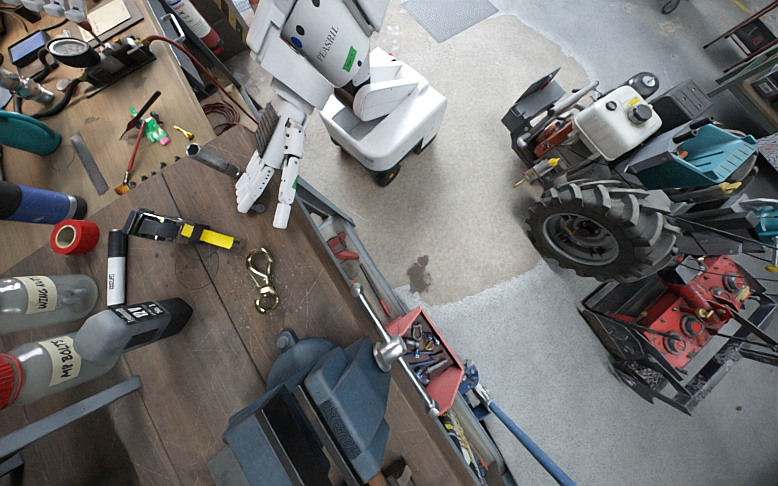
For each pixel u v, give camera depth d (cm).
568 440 97.8
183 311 25.3
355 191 119.0
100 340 18.0
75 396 24.7
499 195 118.9
